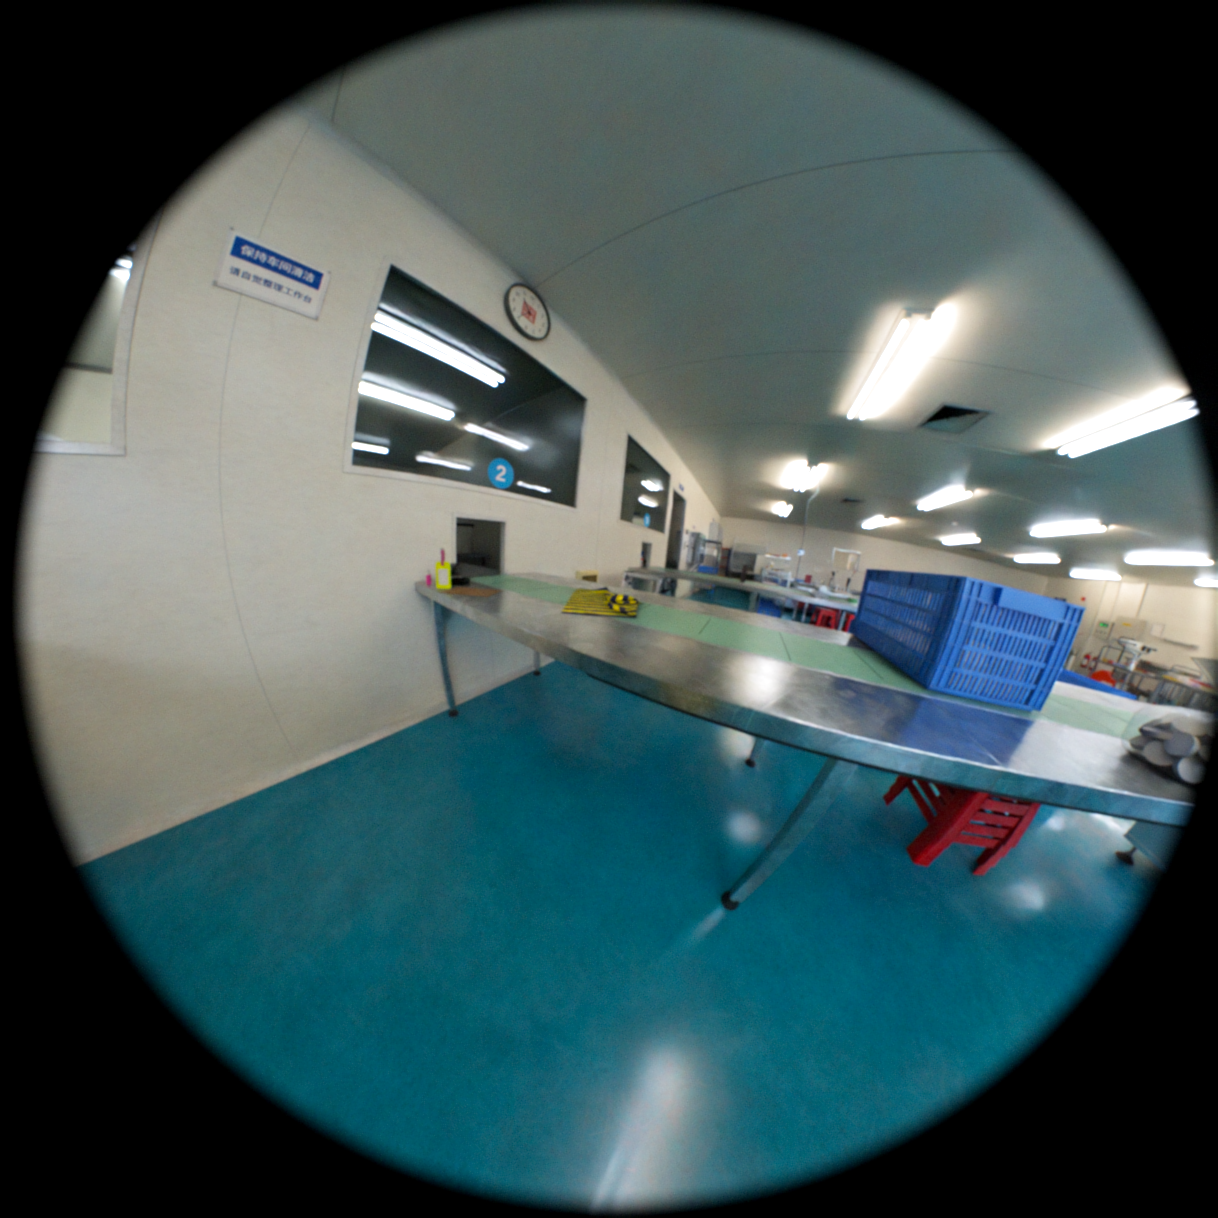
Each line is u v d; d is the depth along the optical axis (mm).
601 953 354
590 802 833
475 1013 186
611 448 2147
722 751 1151
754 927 396
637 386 2029
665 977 302
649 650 528
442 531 1075
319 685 668
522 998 236
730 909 451
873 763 243
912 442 1595
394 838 511
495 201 422
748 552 7929
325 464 567
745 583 2567
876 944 261
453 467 3417
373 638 865
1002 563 3724
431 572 1071
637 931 411
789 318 942
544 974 292
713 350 1400
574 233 620
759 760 1076
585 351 1512
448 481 1028
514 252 692
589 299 1049
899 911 313
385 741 878
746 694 372
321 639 671
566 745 1129
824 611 3417
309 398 443
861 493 3371
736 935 383
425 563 1034
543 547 1725
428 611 1092
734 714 349
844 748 266
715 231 556
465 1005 195
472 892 444
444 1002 187
